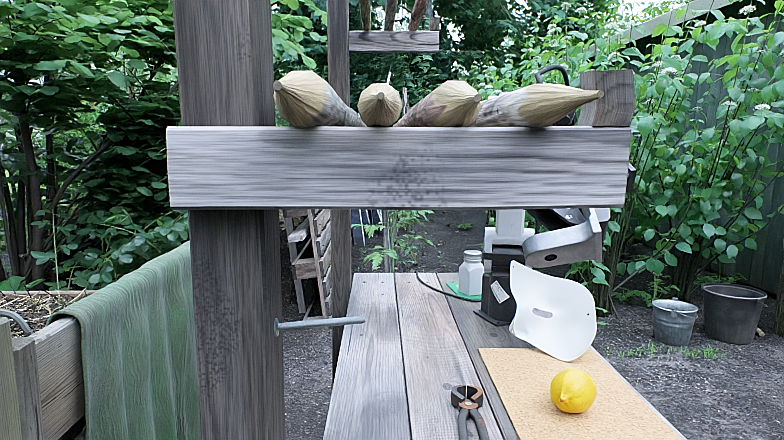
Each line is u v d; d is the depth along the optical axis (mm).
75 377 606
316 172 285
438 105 297
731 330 2850
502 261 1002
